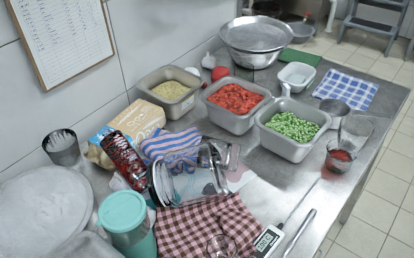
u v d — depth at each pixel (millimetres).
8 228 724
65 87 905
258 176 892
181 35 1193
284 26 1274
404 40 3081
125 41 1004
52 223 731
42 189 801
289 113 973
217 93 1031
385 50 2957
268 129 878
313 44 3064
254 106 972
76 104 958
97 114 1037
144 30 1045
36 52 772
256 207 821
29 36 743
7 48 741
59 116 929
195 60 1322
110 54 945
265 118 945
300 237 759
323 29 3277
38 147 918
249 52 1241
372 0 2856
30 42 751
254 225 756
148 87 1088
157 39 1107
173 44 1180
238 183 876
